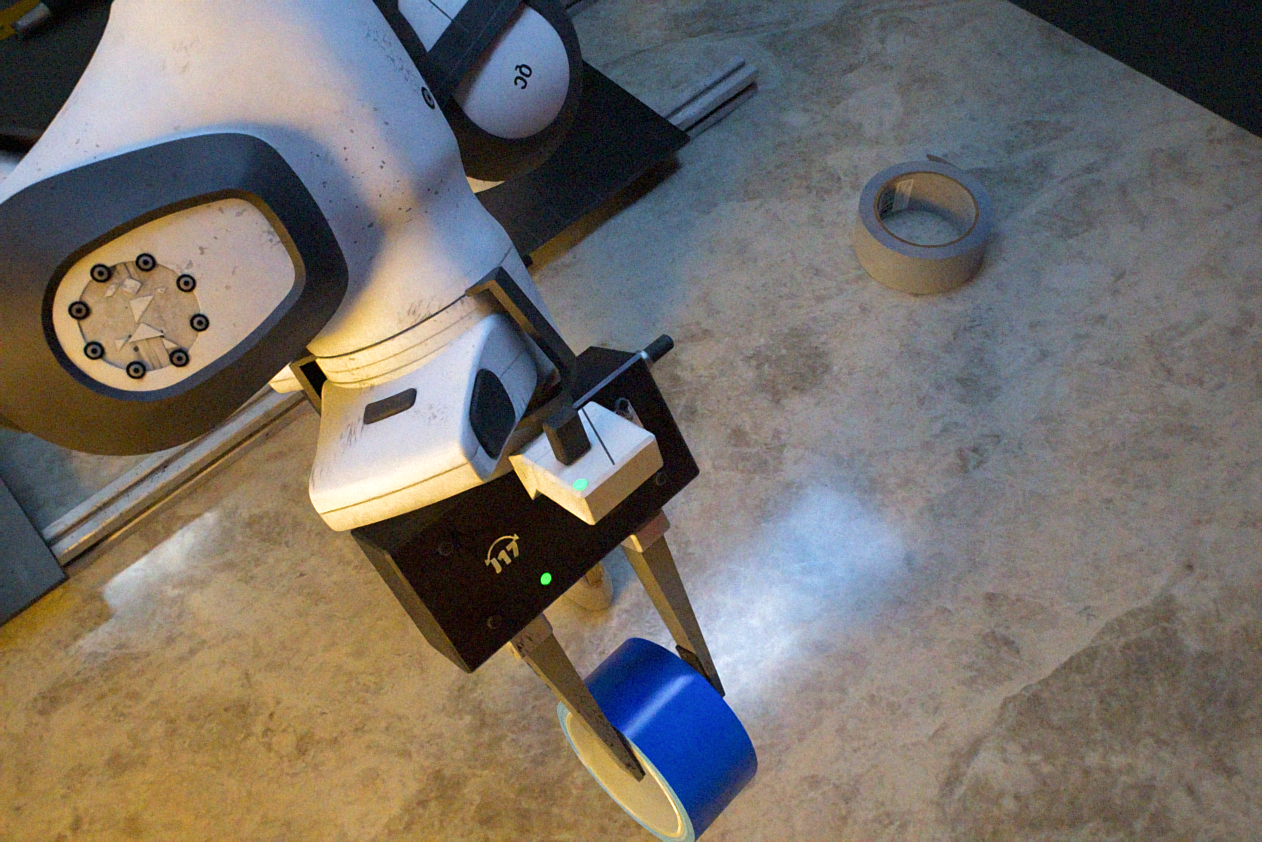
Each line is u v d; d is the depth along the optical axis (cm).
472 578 42.0
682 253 92.3
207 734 72.5
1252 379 82.5
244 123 33.0
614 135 95.2
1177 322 85.6
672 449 46.7
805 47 105.3
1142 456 79.5
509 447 40.5
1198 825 65.9
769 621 74.4
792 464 80.8
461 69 48.3
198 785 70.7
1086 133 97.1
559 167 93.5
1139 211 91.9
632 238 93.5
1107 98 99.2
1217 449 79.5
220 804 70.0
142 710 73.6
